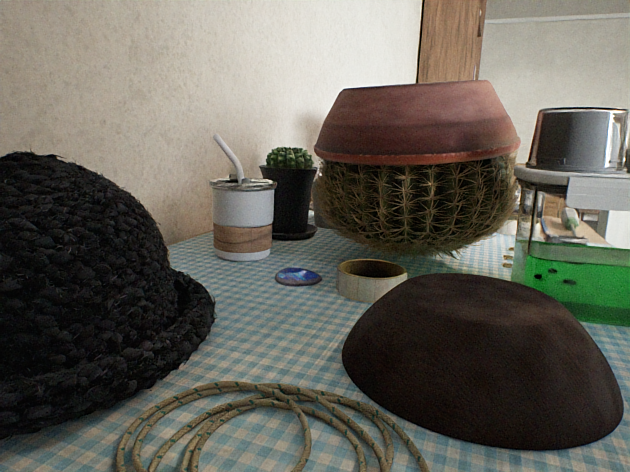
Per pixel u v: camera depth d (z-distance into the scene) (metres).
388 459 0.219
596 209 0.366
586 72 6.206
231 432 0.240
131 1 0.551
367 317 0.320
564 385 0.246
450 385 0.249
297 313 0.401
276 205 0.671
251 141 0.863
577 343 0.267
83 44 0.494
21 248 0.238
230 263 0.543
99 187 0.299
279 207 0.670
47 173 0.285
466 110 0.456
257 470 0.214
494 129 0.465
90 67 0.505
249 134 0.853
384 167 0.479
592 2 5.522
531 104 6.504
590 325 0.399
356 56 1.434
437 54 2.436
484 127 0.459
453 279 0.343
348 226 0.525
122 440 0.225
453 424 0.242
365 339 0.300
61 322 0.246
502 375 0.245
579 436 0.239
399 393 0.260
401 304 0.298
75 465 0.213
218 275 0.497
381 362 0.277
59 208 0.263
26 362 0.239
